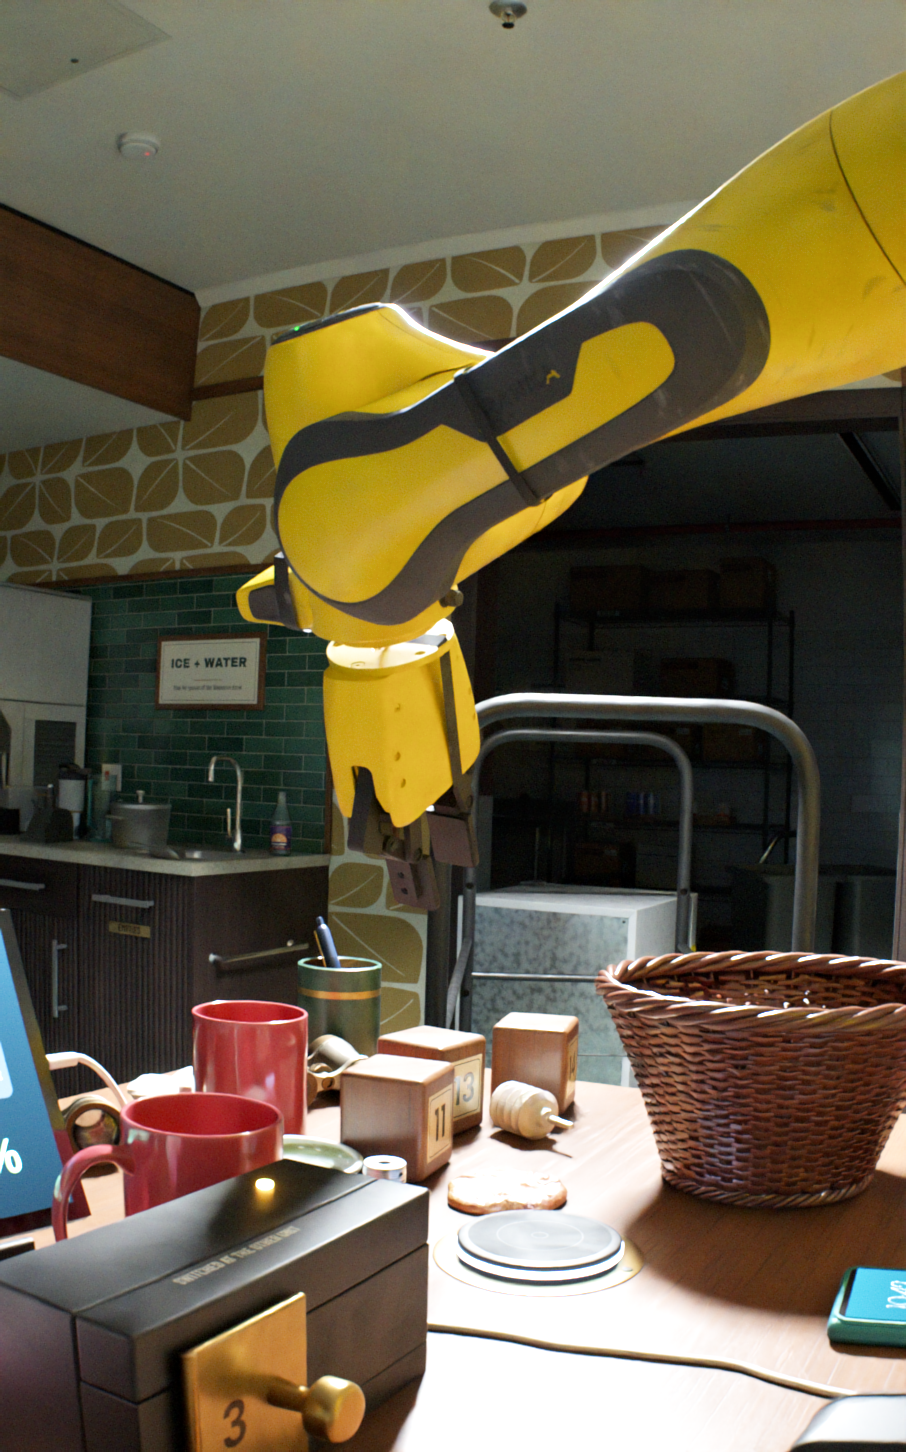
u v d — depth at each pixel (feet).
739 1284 1.992
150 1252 1.348
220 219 11.232
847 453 16.052
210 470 13.055
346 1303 1.464
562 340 1.531
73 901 10.960
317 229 11.520
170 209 10.952
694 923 10.857
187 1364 1.152
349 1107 2.595
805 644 22.468
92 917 10.853
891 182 1.321
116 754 13.421
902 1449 0.642
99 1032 10.770
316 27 7.827
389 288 12.142
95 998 10.800
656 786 23.670
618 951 9.674
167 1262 1.323
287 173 10.259
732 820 21.618
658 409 1.515
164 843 11.789
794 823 22.411
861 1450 0.652
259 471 12.749
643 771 23.803
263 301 12.874
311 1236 1.449
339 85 8.692
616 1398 1.573
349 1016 3.482
